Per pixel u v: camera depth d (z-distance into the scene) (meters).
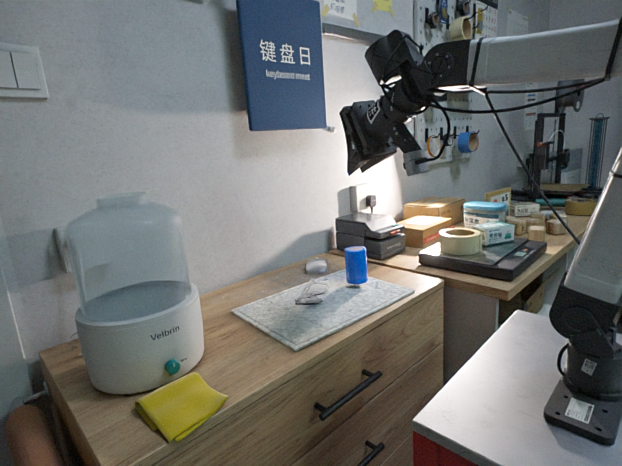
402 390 0.861
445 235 1.017
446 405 0.519
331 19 1.167
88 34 0.741
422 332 0.895
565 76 0.459
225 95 0.952
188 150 0.902
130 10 0.786
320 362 0.660
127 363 0.558
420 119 1.565
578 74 0.450
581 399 0.500
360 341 0.732
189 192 0.915
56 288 0.751
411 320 0.854
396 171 1.490
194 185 0.922
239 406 0.549
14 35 0.668
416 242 1.208
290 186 1.129
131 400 0.566
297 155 1.134
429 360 0.934
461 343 0.975
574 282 0.485
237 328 0.763
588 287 0.477
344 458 0.738
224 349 0.688
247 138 1.009
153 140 0.845
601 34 0.427
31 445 0.567
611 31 0.420
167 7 0.835
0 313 0.686
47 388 0.706
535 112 2.462
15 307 0.710
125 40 0.786
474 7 1.714
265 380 0.590
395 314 0.805
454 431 0.473
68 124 0.734
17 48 0.666
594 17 2.273
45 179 0.719
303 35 1.028
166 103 0.855
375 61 0.589
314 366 0.650
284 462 0.626
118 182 0.806
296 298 0.877
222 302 0.895
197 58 0.893
